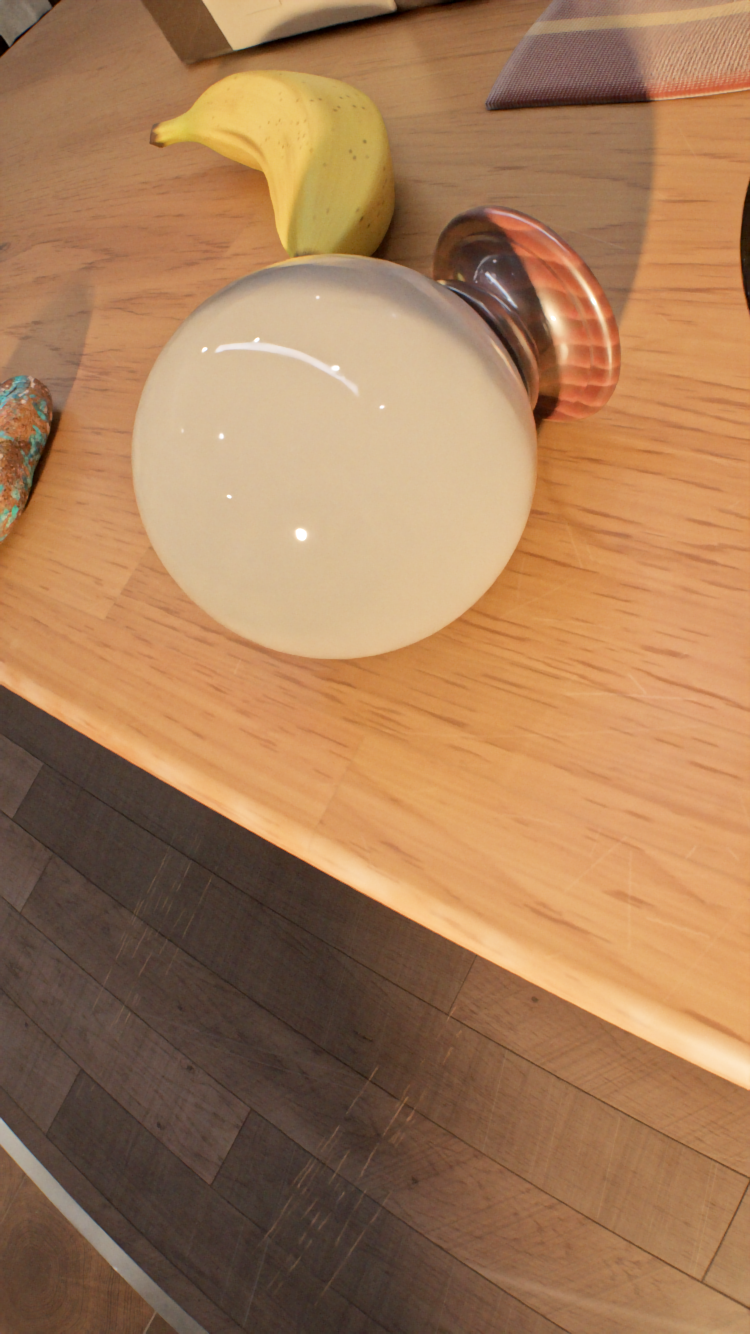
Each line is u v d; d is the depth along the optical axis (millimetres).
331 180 232
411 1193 953
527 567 184
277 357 128
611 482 185
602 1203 865
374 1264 928
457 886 157
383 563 136
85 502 269
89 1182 1130
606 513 182
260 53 408
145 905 1317
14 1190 1172
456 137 281
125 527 253
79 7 705
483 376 137
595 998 139
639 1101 901
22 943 1390
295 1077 1084
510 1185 914
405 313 133
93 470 276
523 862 154
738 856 138
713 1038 127
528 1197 899
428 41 331
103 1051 1224
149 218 357
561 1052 963
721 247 204
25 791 1556
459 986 1052
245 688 202
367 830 171
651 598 168
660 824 147
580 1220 865
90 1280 1055
